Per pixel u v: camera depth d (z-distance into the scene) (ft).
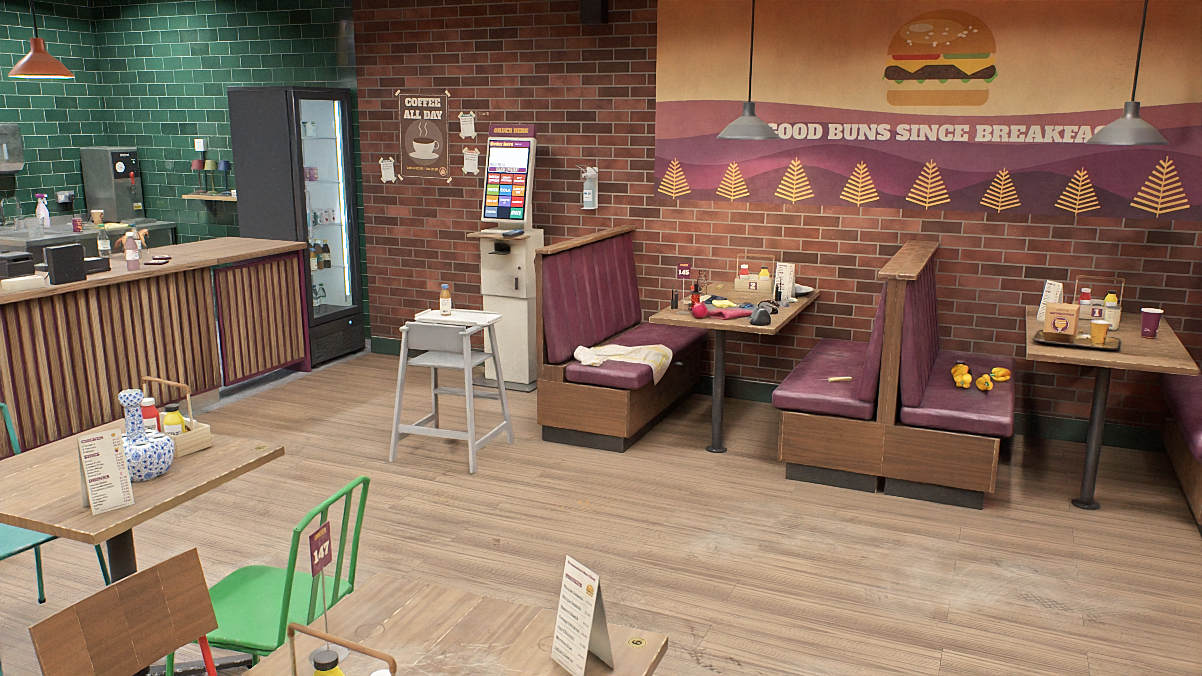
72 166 24.689
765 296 17.783
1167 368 12.941
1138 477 15.479
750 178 18.567
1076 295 16.650
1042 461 16.180
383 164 22.043
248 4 22.620
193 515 13.875
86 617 6.307
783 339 19.018
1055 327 13.920
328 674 5.032
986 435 13.937
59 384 15.835
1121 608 11.354
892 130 17.294
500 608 6.520
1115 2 15.451
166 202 25.156
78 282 15.817
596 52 19.299
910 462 14.382
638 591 11.714
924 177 17.247
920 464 14.326
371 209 22.470
